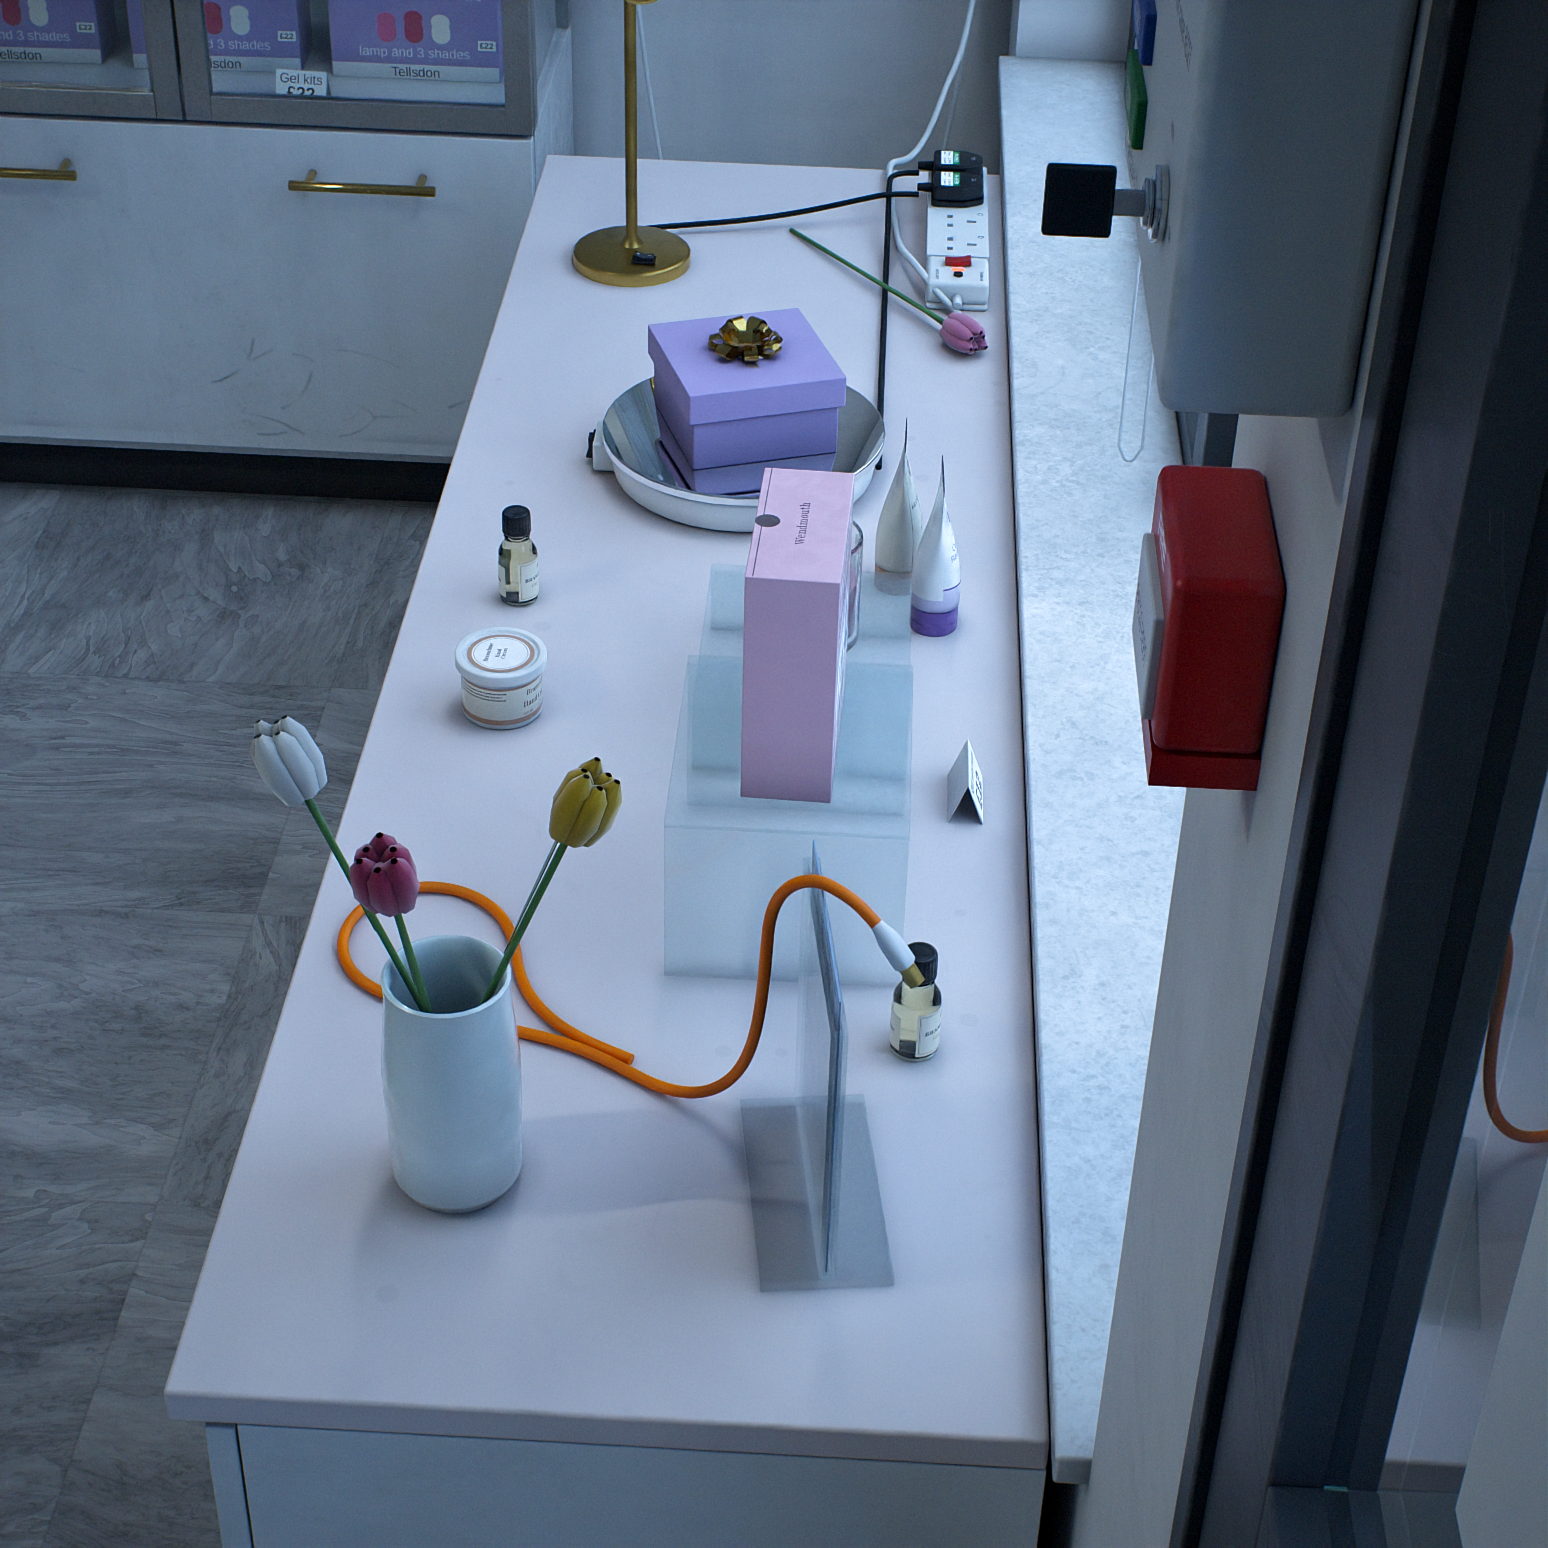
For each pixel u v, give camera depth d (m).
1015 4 3.232
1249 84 0.767
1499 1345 0.676
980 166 2.822
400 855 1.397
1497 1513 0.669
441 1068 1.551
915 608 2.161
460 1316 1.560
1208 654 0.952
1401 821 0.746
